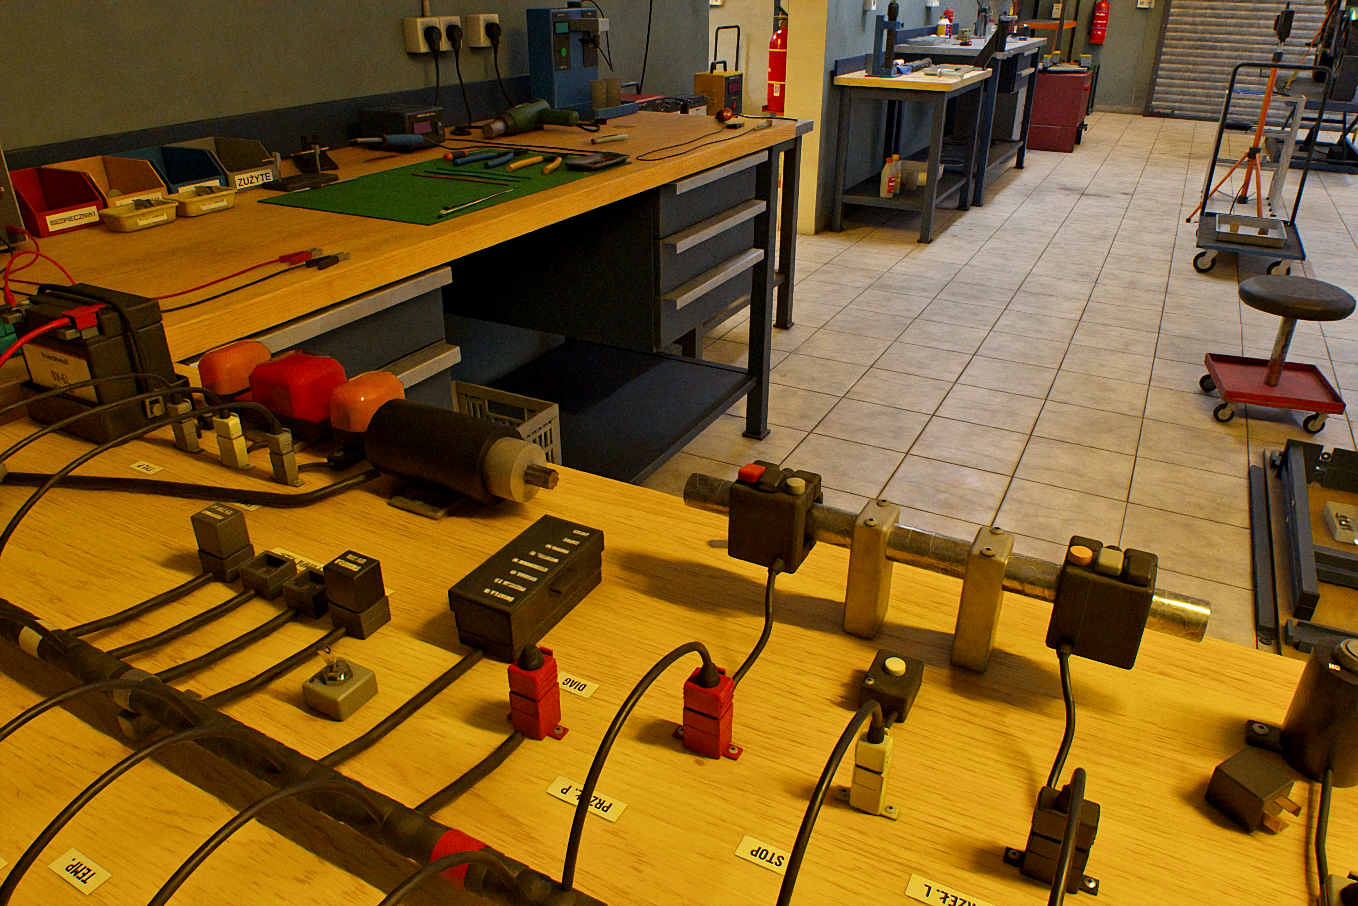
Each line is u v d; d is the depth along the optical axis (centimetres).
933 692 51.1
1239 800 42.3
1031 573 49.3
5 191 123.7
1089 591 46.1
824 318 376.8
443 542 64.7
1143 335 360.9
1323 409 275.2
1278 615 196.6
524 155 193.4
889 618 57.1
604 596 59.1
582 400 254.0
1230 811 42.9
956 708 50.0
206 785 44.9
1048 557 221.3
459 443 65.9
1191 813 43.4
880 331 363.2
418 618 57.0
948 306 391.5
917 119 636.6
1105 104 994.4
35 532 65.5
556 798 44.4
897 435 280.5
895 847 41.9
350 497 70.3
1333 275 439.5
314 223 141.1
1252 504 241.5
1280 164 568.5
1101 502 244.6
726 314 315.4
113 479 70.5
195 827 42.6
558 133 223.3
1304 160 738.6
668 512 68.4
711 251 220.9
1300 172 688.9
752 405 274.4
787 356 339.2
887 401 303.1
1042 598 49.4
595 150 200.8
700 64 348.3
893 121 554.3
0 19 142.4
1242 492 249.4
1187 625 46.1
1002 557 49.2
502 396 216.9
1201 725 48.7
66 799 43.9
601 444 230.1
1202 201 527.4
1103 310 388.2
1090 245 484.5
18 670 52.2
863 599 54.1
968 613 51.1
